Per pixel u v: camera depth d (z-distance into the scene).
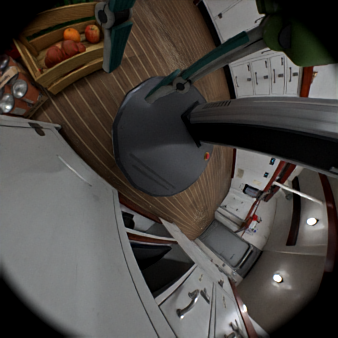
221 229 2.361
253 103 0.127
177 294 0.098
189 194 0.986
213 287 0.173
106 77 0.267
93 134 0.341
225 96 0.846
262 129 0.129
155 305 0.055
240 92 0.740
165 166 0.327
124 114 0.196
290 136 0.082
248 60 0.388
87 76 0.216
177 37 0.304
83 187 0.203
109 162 0.431
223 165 1.356
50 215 0.067
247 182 1.615
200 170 0.473
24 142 0.059
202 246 2.170
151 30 0.217
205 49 0.452
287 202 1.146
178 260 0.390
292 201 0.958
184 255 0.403
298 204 0.706
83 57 0.118
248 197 1.865
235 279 0.974
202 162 0.460
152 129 0.254
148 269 0.388
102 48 0.129
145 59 0.312
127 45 0.225
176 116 0.283
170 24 0.225
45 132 0.131
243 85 0.646
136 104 0.202
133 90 0.183
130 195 0.566
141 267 0.367
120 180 0.497
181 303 0.074
